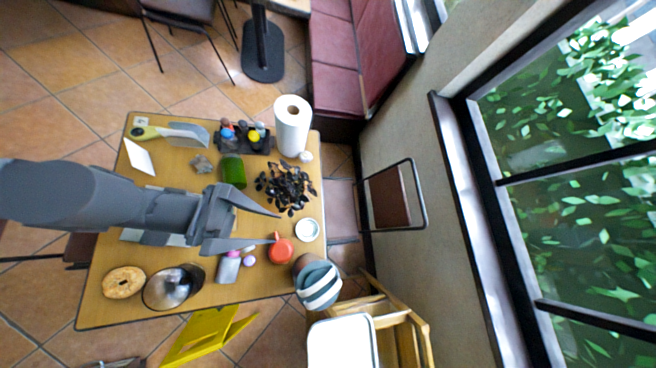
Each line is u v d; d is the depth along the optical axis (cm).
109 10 136.0
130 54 133.5
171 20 106.2
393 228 81.1
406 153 97.5
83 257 65.8
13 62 111.3
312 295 42.2
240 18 172.9
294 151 69.1
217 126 68.4
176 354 60.3
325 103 122.1
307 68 159.6
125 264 50.4
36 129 106.2
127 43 134.9
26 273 90.3
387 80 102.5
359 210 155.4
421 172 87.0
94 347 90.6
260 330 112.8
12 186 12.8
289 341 115.9
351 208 103.8
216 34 160.2
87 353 89.4
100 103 119.4
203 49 152.5
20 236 93.0
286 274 62.0
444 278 74.9
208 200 20.6
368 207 142.6
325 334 61.2
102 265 48.9
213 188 21.0
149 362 94.9
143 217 19.8
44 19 122.6
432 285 81.0
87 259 66.2
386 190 85.0
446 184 73.6
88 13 132.3
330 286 43.9
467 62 64.7
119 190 16.2
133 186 18.2
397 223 78.5
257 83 159.5
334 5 153.5
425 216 67.3
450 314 72.3
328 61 134.1
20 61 112.5
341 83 131.4
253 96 154.9
